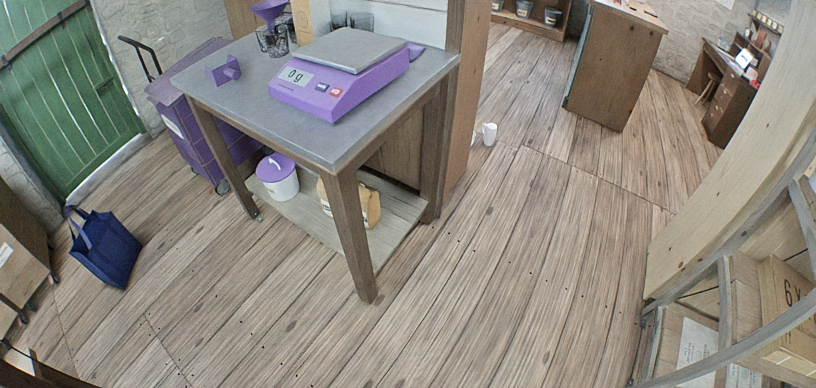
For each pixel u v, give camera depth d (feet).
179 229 4.810
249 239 4.728
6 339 1.956
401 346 3.584
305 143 2.022
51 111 4.224
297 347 3.536
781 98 1.397
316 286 4.188
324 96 2.127
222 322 3.694
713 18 6.735
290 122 2.198
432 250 4.596
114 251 3.705
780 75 1.392
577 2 10.441
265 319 3.788
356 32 2.642
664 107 7.746
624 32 5.162
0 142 2.585
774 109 1.536
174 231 4.772
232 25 5.313
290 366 3.346
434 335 3.680
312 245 4.677
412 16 2.981
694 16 7.337
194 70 3.088
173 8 5.777
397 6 2.991
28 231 3.076
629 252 4.310
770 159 1.563
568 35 11.771
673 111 7.619
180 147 4.979
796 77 1.097
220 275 4.226
